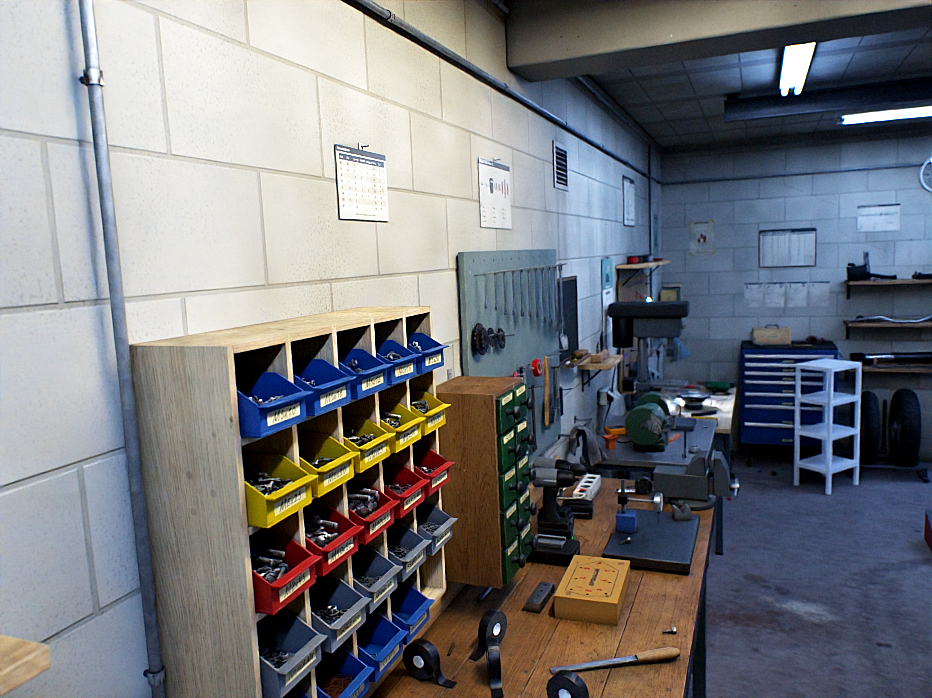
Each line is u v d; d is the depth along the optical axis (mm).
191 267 1073
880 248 5718
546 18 2329
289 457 1035
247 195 1190
